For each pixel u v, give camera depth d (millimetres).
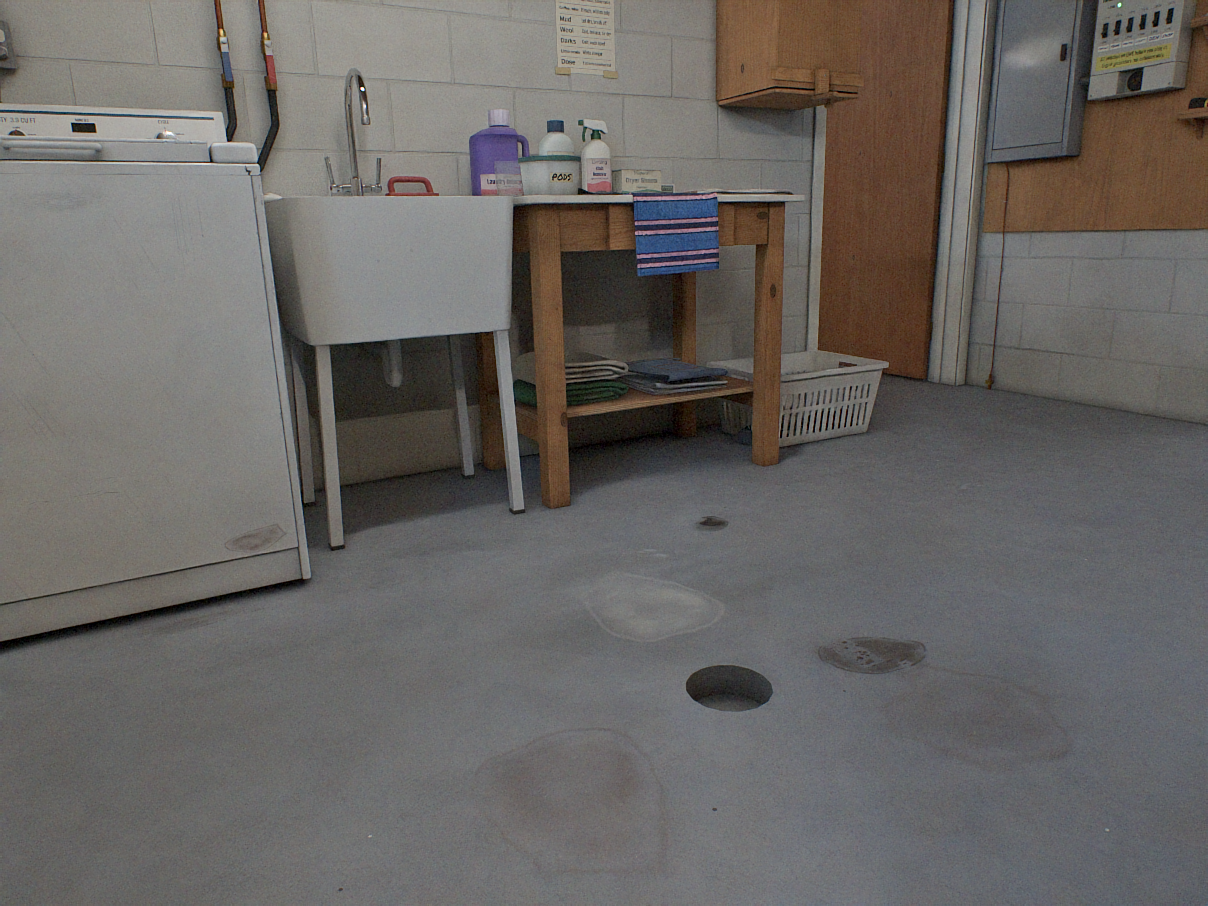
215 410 1678
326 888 988
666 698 1371
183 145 1562
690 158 2982
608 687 1409
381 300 1974
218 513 1723
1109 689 1362
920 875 983
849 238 4349
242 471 1728
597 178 2676
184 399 1646
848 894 958
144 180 1536
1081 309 3428
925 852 1019
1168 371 3165
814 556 1946
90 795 1167
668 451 2910
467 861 1025
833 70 2805
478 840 1060
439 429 2730
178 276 1596
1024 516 2172
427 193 2461
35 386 1520
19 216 1456
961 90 3681
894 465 2665
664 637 1578
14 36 1991
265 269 1669
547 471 2311
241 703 1391
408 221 1955
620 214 2226
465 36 2507
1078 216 3371
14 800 1161
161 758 1247
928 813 1087
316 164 2379
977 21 3575
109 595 1665
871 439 2998
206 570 1746
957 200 3791
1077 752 1203
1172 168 3040
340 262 1904
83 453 1580
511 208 2078
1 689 1455
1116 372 3339
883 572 1846
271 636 1625
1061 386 3553
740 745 1241
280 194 2349
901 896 953
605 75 2753
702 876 991
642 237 2235
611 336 2976
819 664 1465
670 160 2943
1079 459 2676
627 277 2957
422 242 1985
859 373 2979
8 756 1262
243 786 1178
